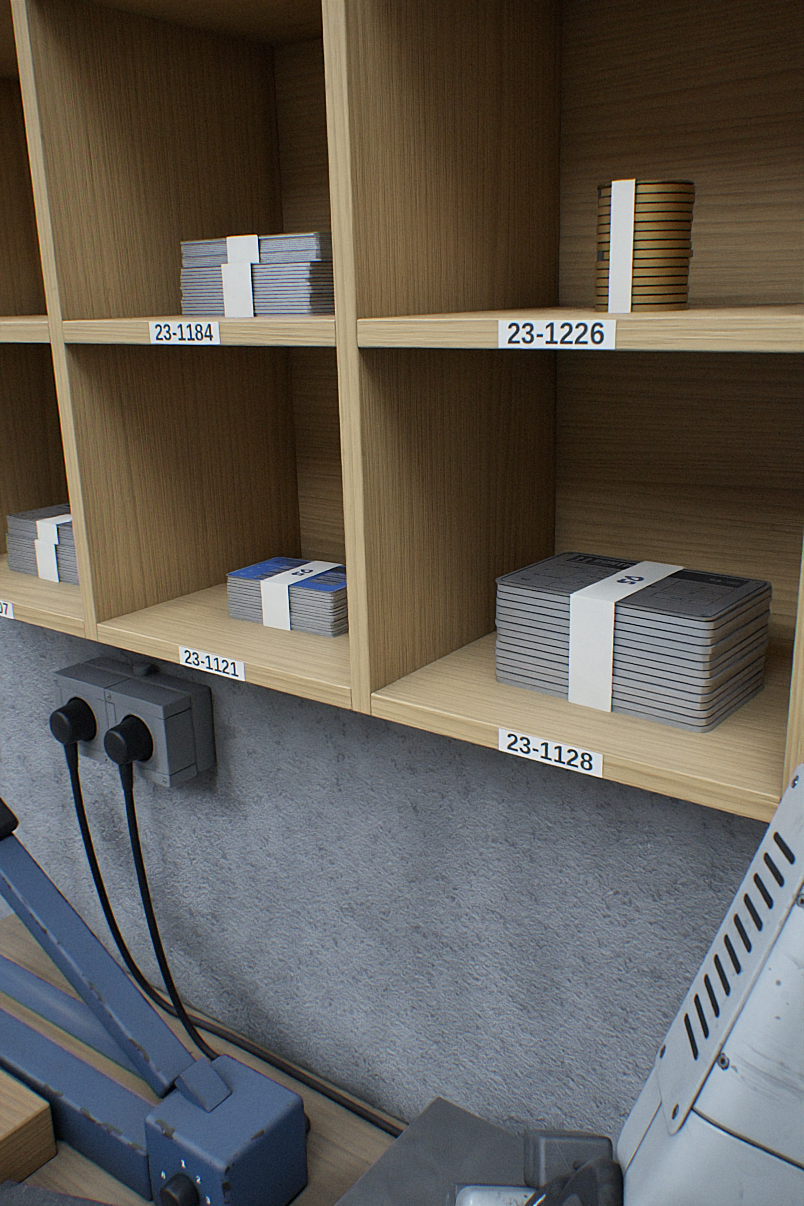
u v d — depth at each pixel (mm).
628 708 468
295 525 754
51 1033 885
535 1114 768
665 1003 675
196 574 683
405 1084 846
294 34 638
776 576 559
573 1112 745
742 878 621
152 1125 746
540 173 559
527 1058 759
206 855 931
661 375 570
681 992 666
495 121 518
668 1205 287
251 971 933
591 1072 726
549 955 723
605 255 444
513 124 532
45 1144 815
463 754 725
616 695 471
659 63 531
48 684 1016
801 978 275
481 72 503
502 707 483
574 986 717
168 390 642
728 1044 284
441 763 739
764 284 527
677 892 650
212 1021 973
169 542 660
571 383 603
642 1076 701
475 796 728
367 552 486
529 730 457
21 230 773
